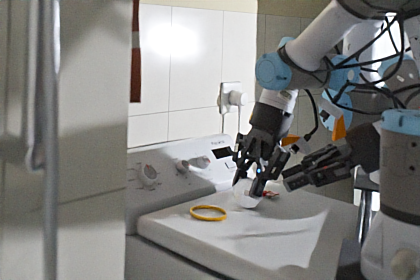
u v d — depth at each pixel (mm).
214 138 1165
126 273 890
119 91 580
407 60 863
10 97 486
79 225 544
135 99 689
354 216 909
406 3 710
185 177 1024
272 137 919
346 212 929
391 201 606
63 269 531
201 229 825
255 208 934
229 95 1316
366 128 810
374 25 975
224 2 1313
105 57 566
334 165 781
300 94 1580
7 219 486
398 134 601
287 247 765
